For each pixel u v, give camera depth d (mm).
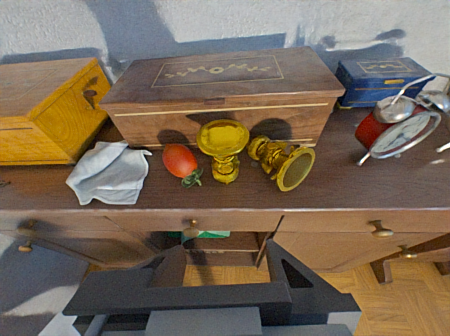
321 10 436
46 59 546
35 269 712
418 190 297
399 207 282
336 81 290
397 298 820
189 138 372
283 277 96
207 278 932
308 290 88
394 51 498
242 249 661
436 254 726
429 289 830
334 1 423
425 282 848
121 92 328
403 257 461
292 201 303
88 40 503
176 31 479
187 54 522
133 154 373
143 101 304
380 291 840
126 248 620
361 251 549
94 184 349
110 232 478
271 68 340
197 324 62
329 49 500
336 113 441
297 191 314
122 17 460
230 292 68
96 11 453
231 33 479
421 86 390
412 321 768
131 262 799
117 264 866
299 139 363
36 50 528
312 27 463
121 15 457
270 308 65
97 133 471
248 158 372
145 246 576
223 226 415
